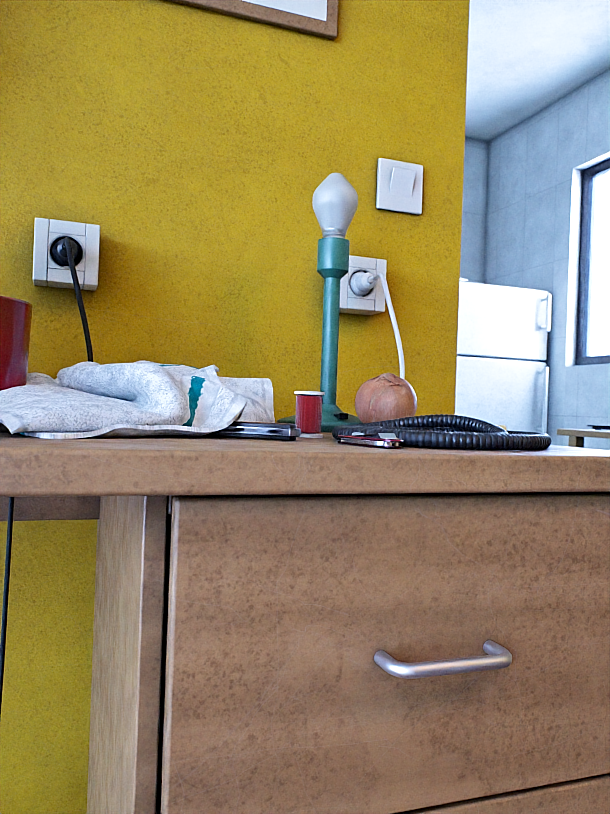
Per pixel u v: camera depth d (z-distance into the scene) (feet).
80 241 2.925
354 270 3.362
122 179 3.136
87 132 3.082
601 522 1.795
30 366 3.010
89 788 2.802
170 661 1.419
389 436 1.729
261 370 3.371
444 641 1.637
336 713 1.543
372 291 3.399
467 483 1.593
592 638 1.789
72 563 3.079
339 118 3.498
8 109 2.970
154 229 3.187
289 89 3.405
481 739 1.676
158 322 3.198
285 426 1.907
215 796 1.450
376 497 1.575
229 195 3.307
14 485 1.262
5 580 2.629
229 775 1.460
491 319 11.246
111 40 3.113
